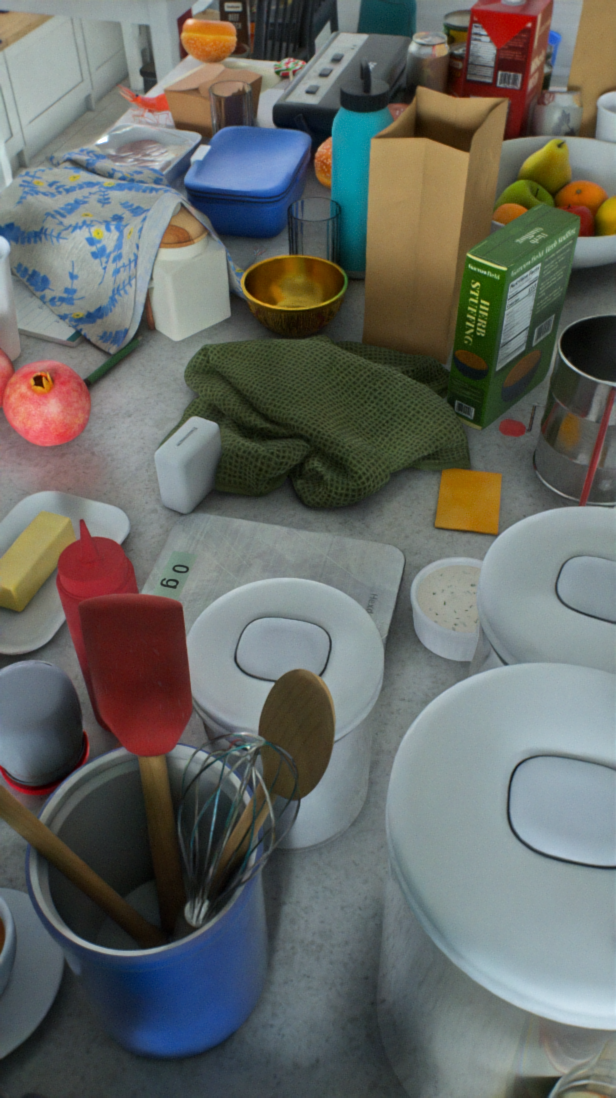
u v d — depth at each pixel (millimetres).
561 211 931
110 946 608
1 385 983
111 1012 523
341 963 608
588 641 536
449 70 1529
